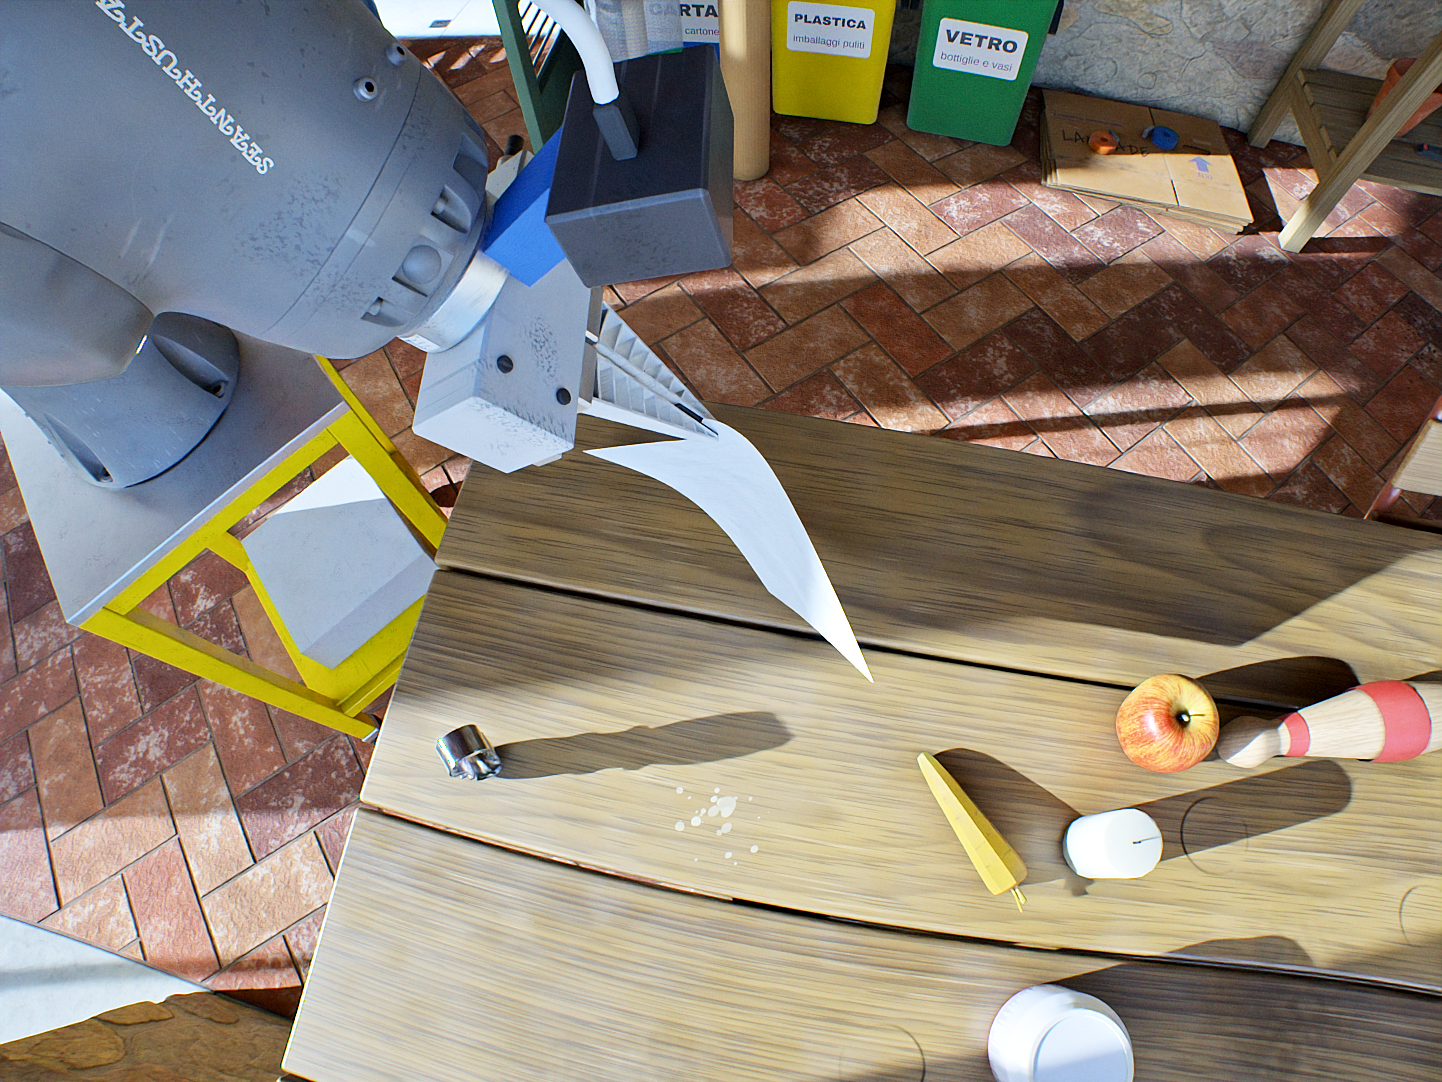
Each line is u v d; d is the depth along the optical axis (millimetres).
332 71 159
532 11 2396
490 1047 474
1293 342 1697
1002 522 647
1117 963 491
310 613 1083
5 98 111
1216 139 1979
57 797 1252
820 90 1958
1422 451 619
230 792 1266
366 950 501
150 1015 951
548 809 549
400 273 201
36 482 693
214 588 1447
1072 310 1727
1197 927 498
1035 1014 437
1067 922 506
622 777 560
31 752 1292
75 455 651
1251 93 1959
